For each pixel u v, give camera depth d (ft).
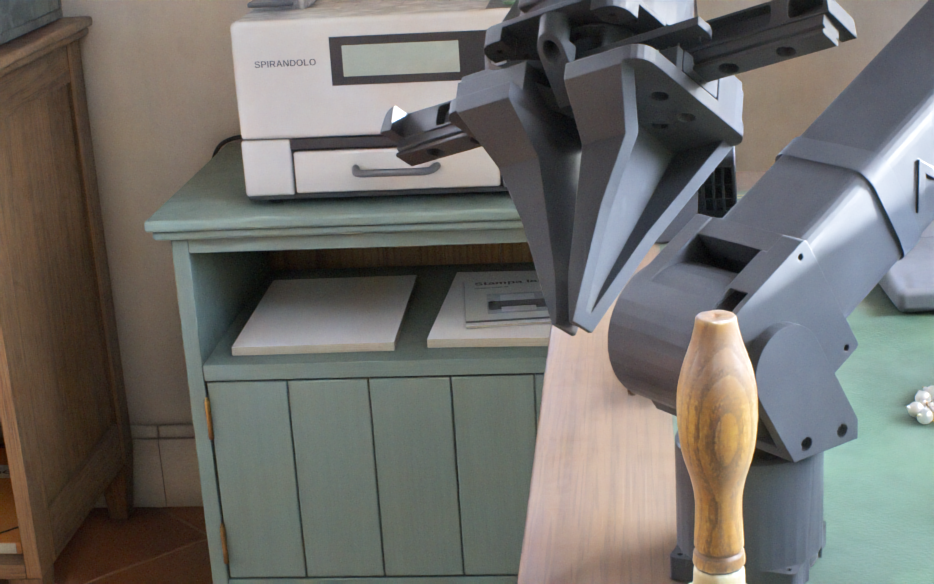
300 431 6.949
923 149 2.177
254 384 6.897
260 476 7.033
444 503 7.001
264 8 6.825
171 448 8.612
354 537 7.089
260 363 6.871
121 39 7.974
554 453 2.705
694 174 1.727
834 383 2.105
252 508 7.085
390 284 7.712
